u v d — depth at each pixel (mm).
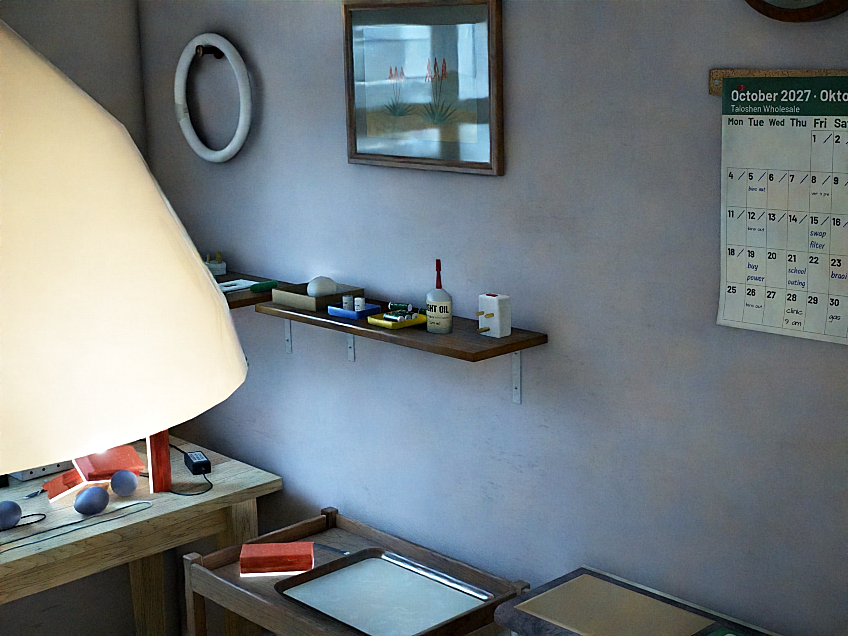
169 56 3172
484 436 2570
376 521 2873
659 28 2105
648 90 2141
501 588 2546
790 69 1945
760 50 1976
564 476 2428
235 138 2953
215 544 3394
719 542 2188
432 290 2421
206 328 410
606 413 2326
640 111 2160
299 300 2666
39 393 351
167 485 2927
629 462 2305
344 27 2644
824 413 1999
